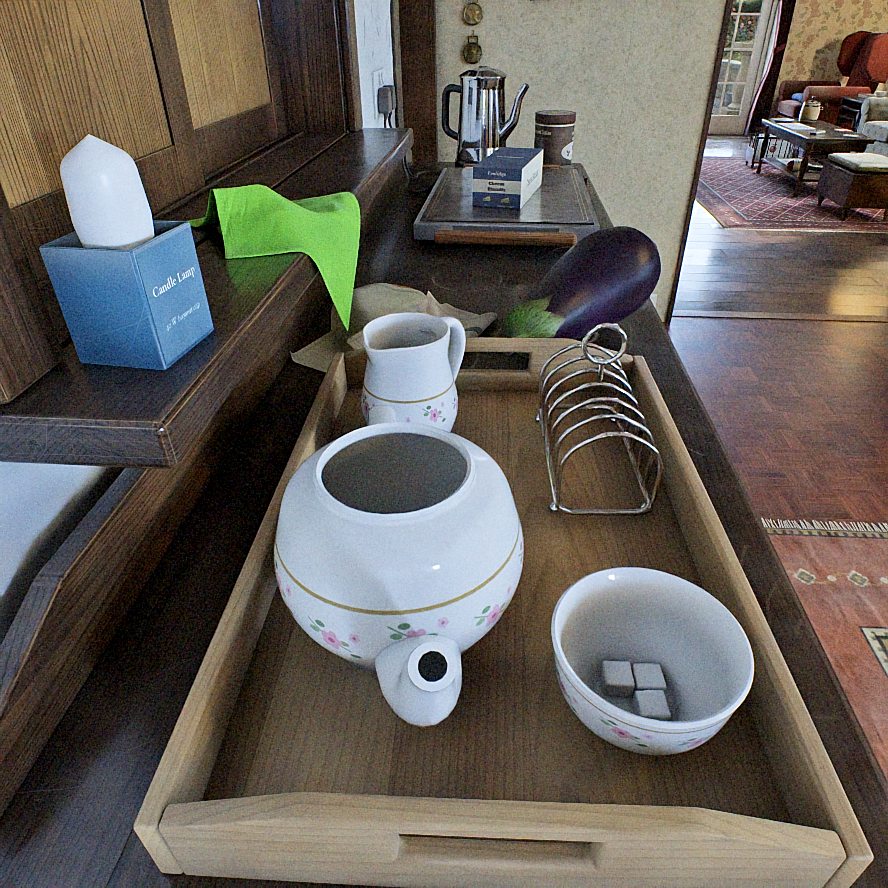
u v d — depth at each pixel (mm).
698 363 2537
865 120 5408
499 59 2352
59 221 505
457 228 1013
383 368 474
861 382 2395
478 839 283
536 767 310
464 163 1493
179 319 370
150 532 427
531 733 325
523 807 244
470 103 1425
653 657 347
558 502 456
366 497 415
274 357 657
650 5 2219
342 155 922
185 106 699
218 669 319
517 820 240
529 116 2453
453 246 1040
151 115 639
